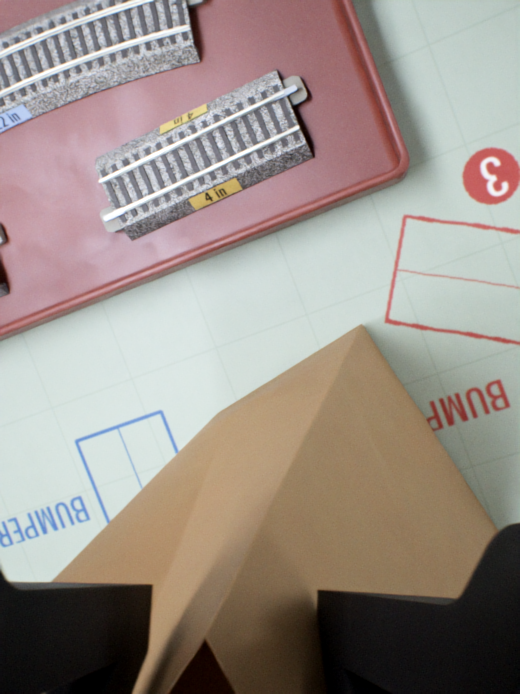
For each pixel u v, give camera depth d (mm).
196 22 347
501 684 52
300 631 104
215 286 365
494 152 333
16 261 380
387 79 338
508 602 51
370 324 353
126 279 337
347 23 325
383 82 338
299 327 360
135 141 356
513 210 334
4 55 357
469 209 338
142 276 335
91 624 82
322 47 338
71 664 76
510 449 347
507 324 341
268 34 342
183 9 339
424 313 347
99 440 388
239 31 344
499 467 349
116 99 359
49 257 376
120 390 382
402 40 334
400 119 339
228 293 365
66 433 391
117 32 345
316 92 341
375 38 336
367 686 92
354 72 336
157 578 160
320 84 340
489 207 336
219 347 369
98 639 85
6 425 397
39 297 380
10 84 359
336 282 354
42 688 68
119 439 386
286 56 341
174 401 377
